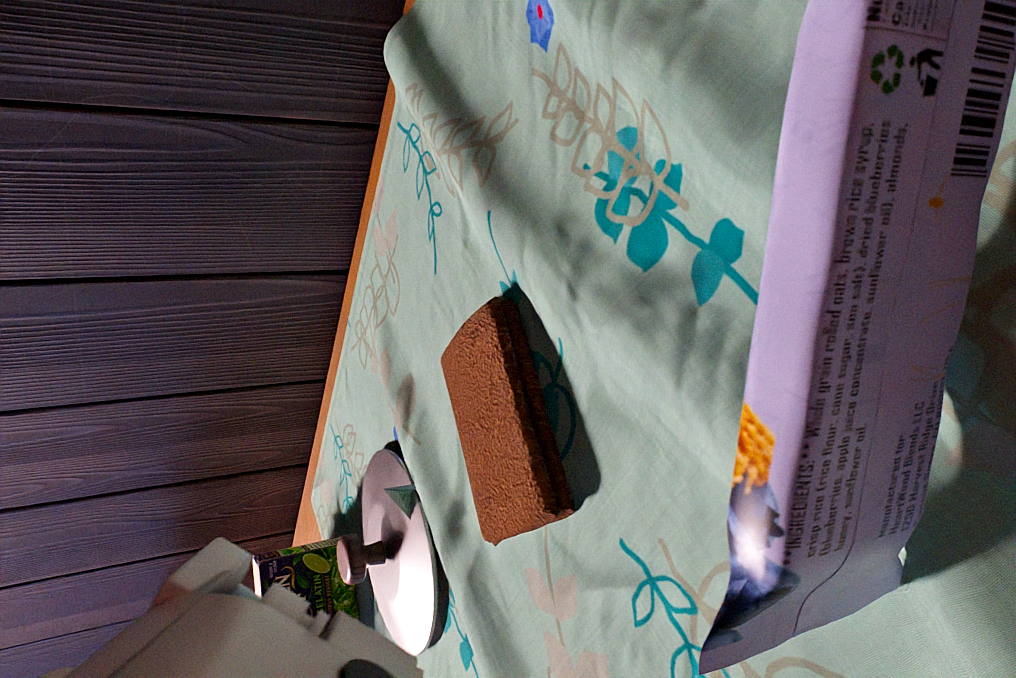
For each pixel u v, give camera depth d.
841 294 0.121
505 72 0.313
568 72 0.272
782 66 0.187
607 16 0.236
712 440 0.207
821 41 0.116
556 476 0.287
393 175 0.441
